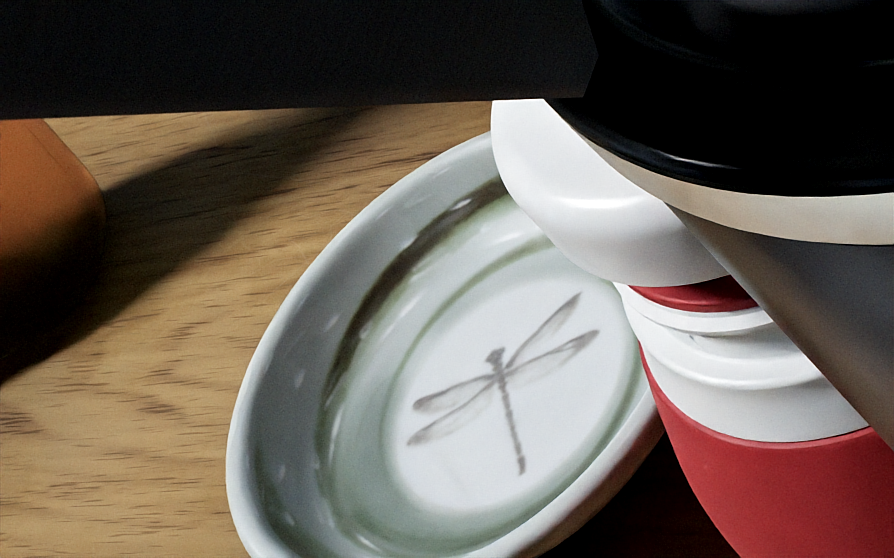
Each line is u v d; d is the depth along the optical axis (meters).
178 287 0.486
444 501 0.384
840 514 0.273
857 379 0.164
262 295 0.466
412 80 0.059
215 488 0.437
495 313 0.405
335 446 0.405
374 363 0.414
